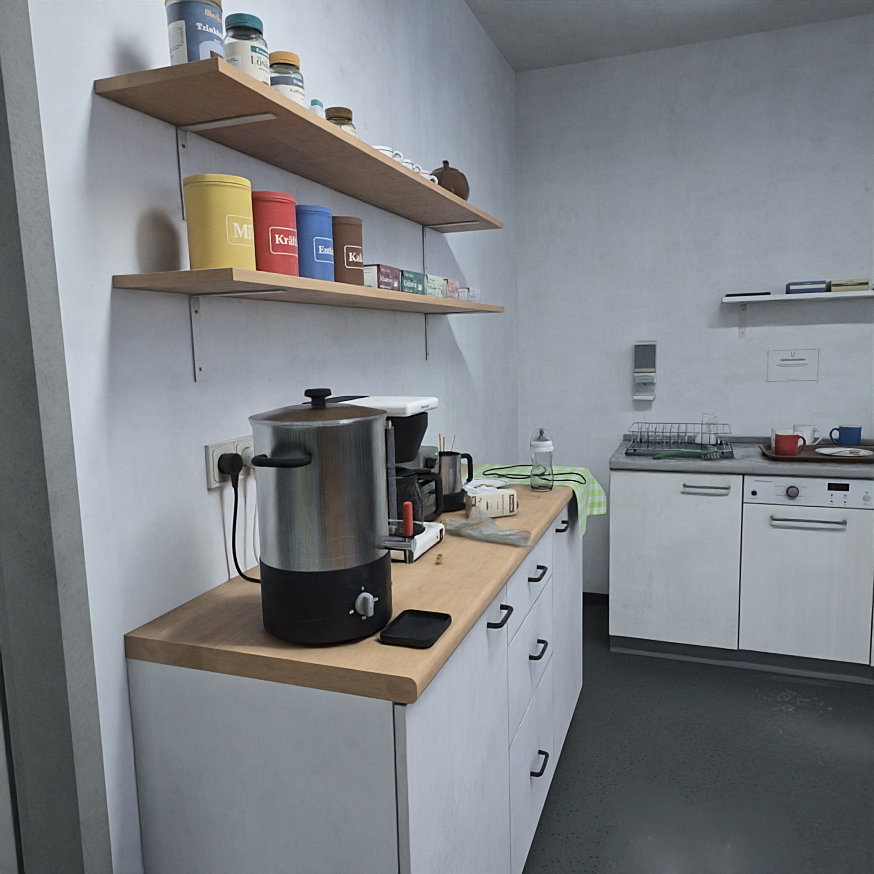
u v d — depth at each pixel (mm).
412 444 1462
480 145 2856
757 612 2750
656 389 3315
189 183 1087
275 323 1495
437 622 1120
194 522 1266
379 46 1947
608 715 2527
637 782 2146
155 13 1153
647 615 2899
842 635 2658
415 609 1148
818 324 3054
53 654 1003
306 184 1601
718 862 1818
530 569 1682
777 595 2717
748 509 2710
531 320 3479
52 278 965
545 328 3460
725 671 2835
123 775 1123
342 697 987
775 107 3001
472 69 2734
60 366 979
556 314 3433
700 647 2902
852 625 2641
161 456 1184
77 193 1015
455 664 1157
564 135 3308
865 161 2917
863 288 2816
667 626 2877
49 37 969
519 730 1607
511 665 1522
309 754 1020
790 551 2679
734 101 3050
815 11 2811
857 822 1956
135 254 1121
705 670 2847
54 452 973
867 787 2103
